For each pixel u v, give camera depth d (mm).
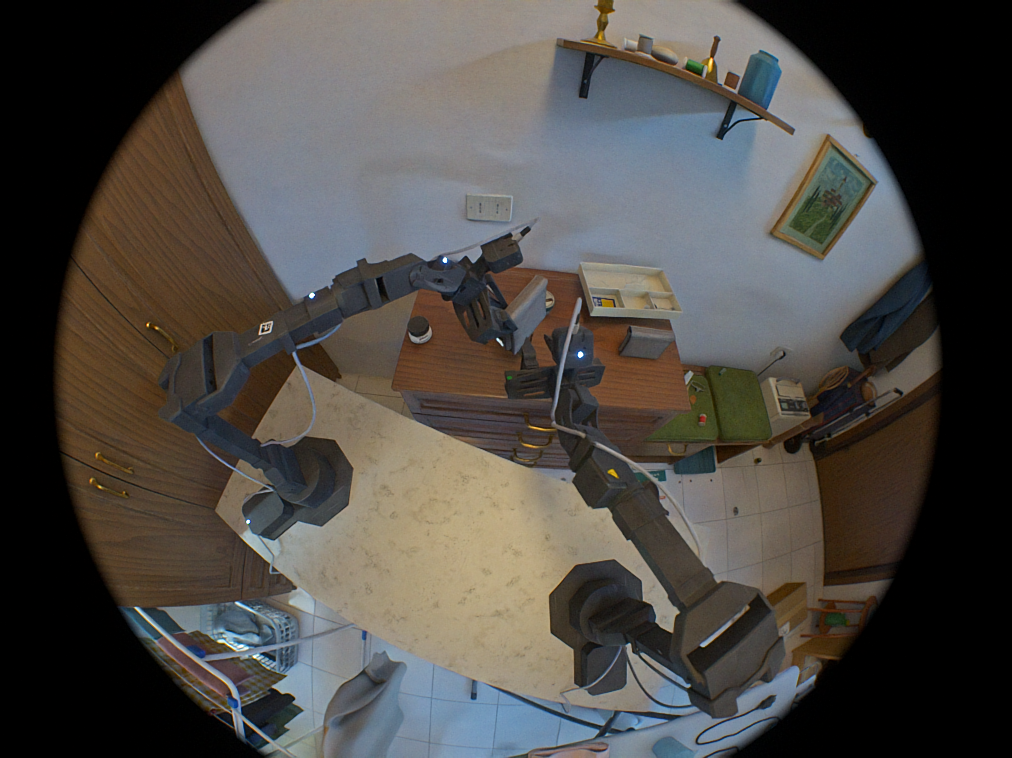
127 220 299
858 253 546
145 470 427
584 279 777
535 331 804
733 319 1006
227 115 412
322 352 1398
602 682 389
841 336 900
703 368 1294
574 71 417
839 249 576
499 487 635
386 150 601
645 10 258
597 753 269
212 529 656
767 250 698
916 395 628
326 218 775
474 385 724
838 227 512
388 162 632
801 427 1223
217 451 723
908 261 423
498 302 541
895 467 726
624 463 339
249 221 746
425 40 366
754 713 261
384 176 667
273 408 690
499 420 870
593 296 783
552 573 550
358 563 538
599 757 262
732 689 118
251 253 803
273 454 461
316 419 685
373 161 626
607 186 657
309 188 676
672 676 923
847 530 989
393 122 537
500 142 586
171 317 521
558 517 607
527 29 345
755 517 1318
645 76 393
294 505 574
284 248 867
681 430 1097
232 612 847
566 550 573
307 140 546
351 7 267
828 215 499
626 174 617
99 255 246
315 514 570
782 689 276
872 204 376
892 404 819
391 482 628
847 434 1183
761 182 521
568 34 345
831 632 737
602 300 773
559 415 399
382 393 1629
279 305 1019
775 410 1130
